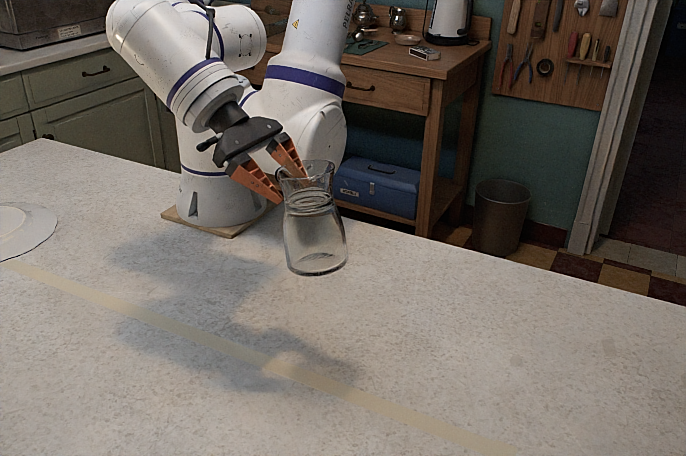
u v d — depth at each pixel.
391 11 2.664
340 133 1.196
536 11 2.367
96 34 2.383
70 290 1.104
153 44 0.800
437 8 2.399
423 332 1.023
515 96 2.582
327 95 1.134
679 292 2.510
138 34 0.802
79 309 1.057
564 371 0.948
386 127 2.962
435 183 2.402
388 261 1.211
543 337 1.018
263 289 1.120
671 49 5.972
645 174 3.531
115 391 0.891
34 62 2.063
